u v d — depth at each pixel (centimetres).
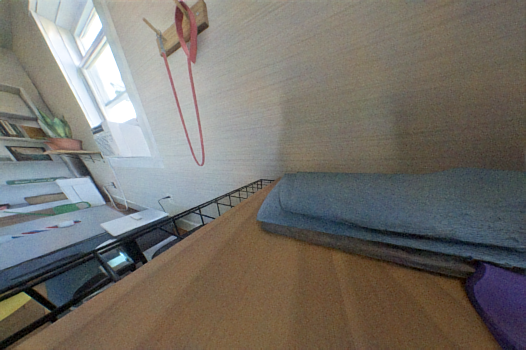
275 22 25.8
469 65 18.0
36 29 76.3
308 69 26.2
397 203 7.4
